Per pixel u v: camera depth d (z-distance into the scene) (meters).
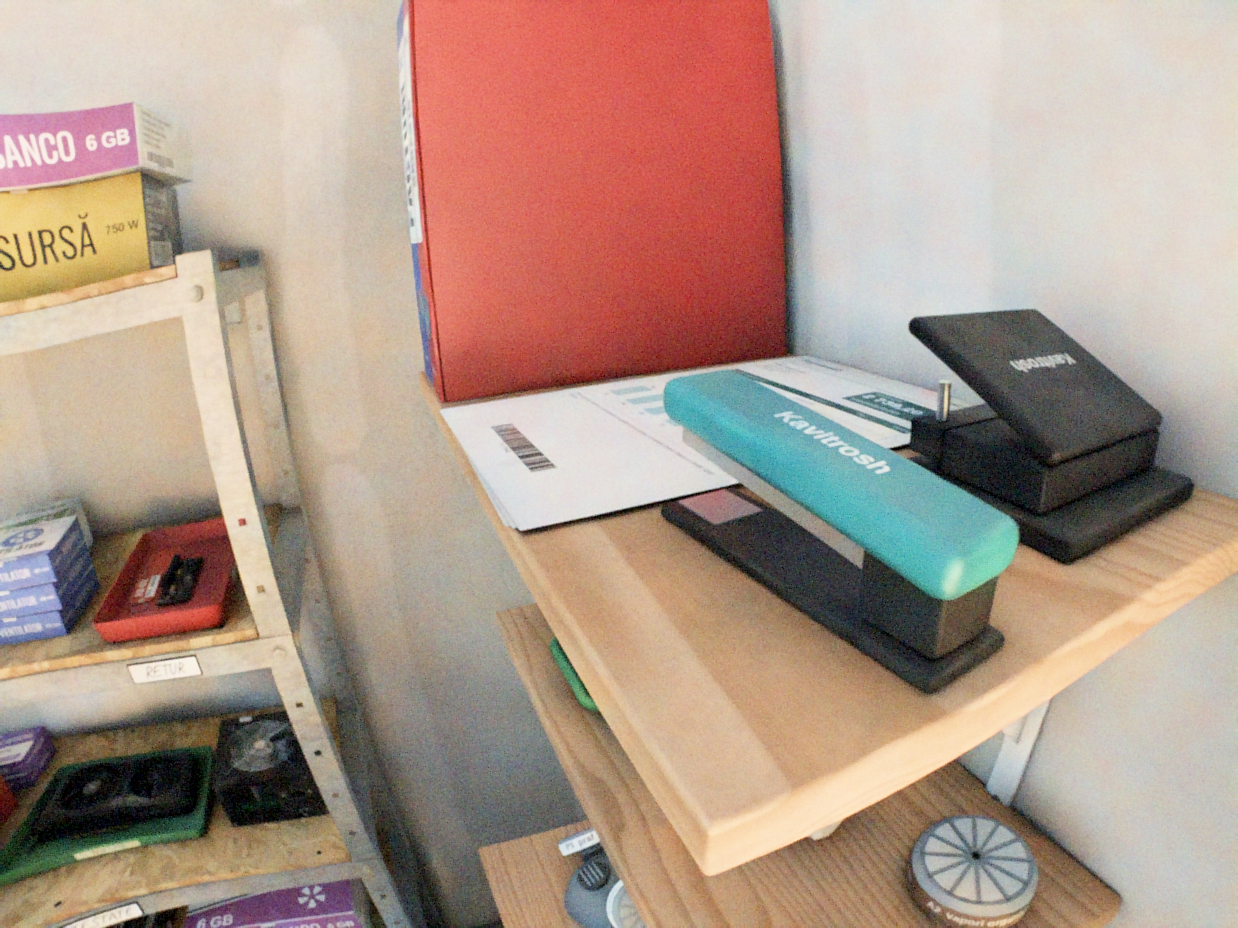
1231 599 0.243
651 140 0.473
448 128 0.426
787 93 0.499
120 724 0.995
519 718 1.283
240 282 0.698
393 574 1.109
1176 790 0.274
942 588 0.149
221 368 0.568
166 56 0.748
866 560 0.177
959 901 0.297
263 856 0.754
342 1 0.813
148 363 0.873
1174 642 0.270
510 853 0.792
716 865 0.132
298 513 0.980
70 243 0.552
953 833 0.344
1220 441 0.240
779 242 0.532
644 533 0.263
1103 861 0.315
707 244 0.512
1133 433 0.231
